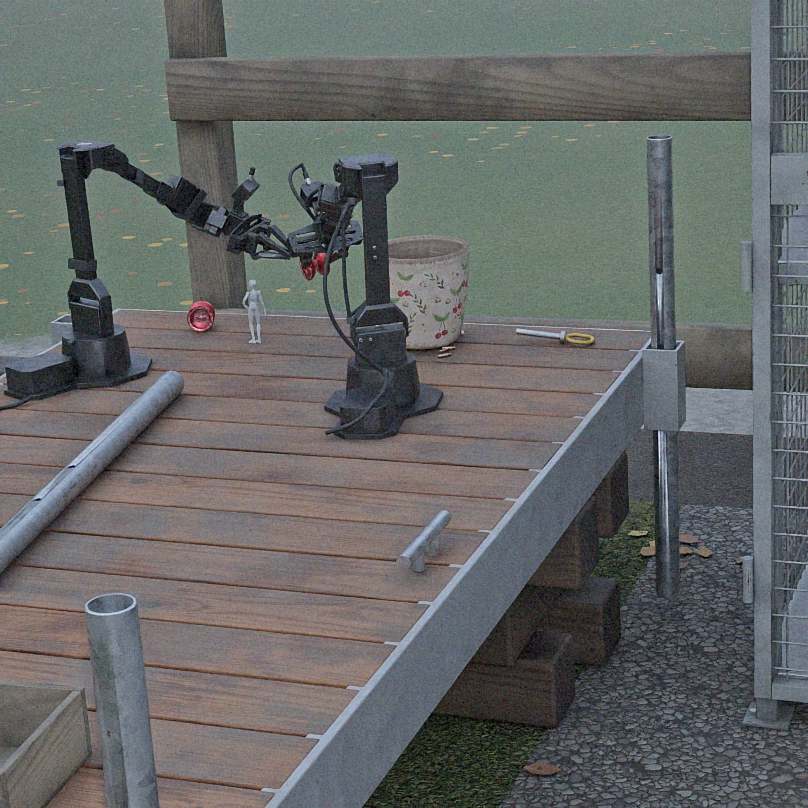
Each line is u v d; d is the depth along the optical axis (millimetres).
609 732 3531
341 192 3667
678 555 3963
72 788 2341
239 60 4338
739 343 4145
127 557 3014
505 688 3557
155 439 3528
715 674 3723
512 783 3379
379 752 2582
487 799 3333
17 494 3315
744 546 4294
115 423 3477
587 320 4270
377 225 3510
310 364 3903
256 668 2618
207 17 4384
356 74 4252
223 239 4532
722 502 4553
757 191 3201
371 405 3446
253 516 3142
